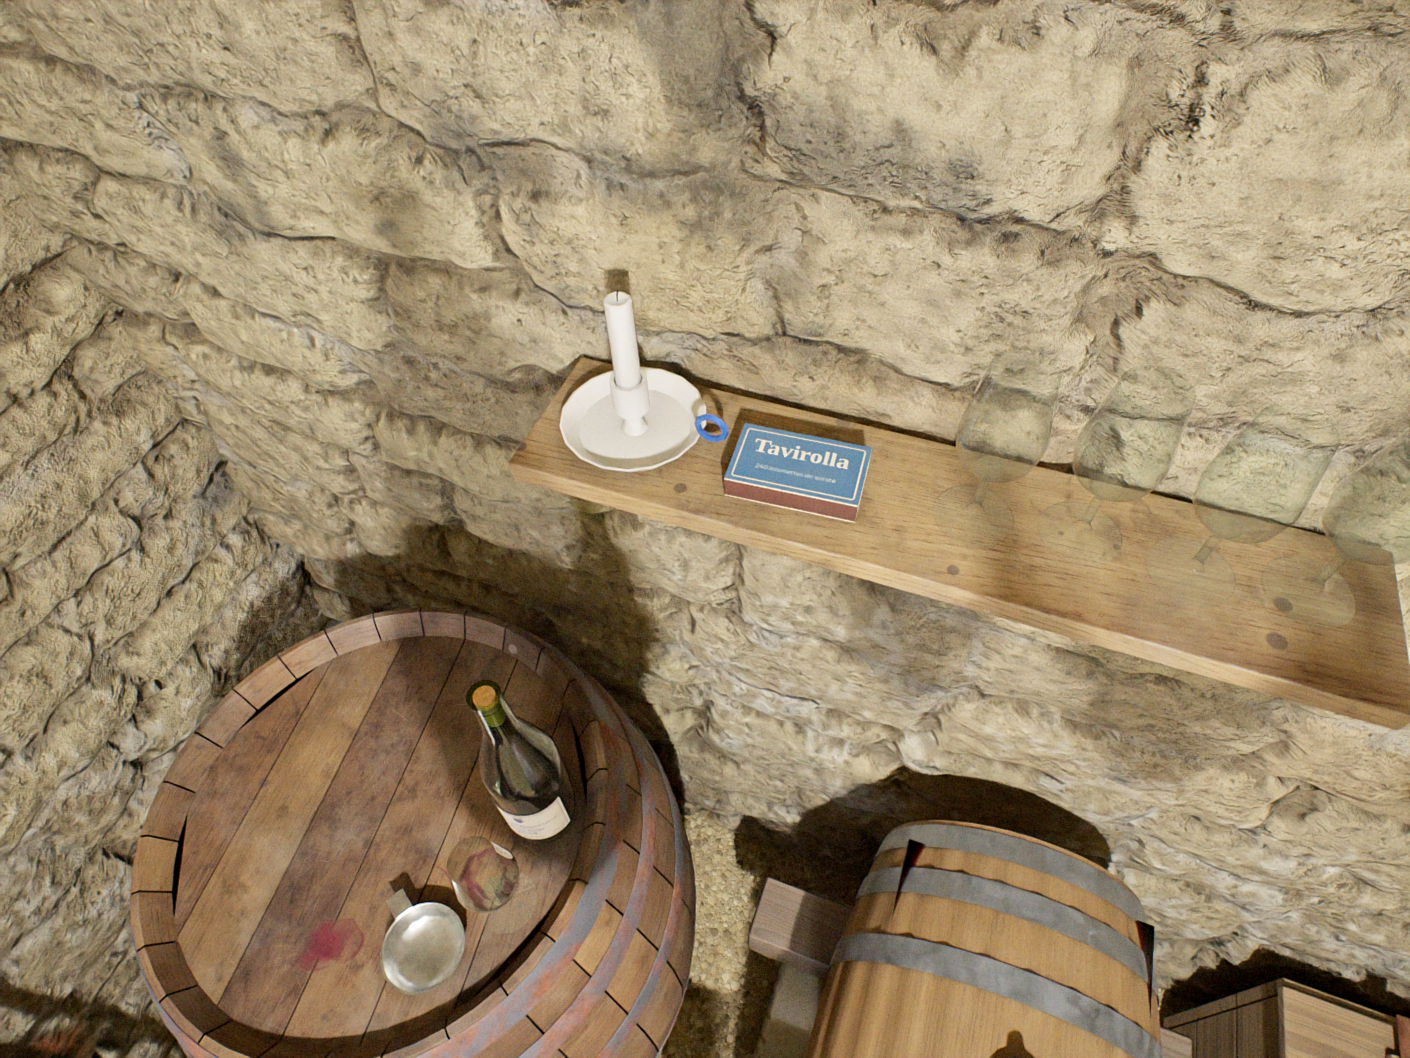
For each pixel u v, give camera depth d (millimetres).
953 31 514
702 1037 1580
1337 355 562
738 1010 1606
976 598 626
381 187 738
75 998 1363
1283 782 968
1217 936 1364
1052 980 912
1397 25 424
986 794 1259
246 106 742
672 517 690
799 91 549
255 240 866
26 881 1210
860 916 1081
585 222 693
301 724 1027
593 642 1321
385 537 1321
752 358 754
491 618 1079
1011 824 1309
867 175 569
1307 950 1255
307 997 842
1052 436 695
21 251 975
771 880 1359
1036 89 499
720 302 704
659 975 1062
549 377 906
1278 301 546
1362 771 877
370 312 900
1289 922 1219
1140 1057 901
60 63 799
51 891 1255
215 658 1449
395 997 840
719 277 681
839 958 1059
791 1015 1327
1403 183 469
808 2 517
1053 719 1042
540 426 745
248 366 1091
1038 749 1071
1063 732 1040
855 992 988
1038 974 916
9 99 839
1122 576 629
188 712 1400
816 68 536
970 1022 892
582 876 878
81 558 1157
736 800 1662
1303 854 1041
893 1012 933
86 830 1290
